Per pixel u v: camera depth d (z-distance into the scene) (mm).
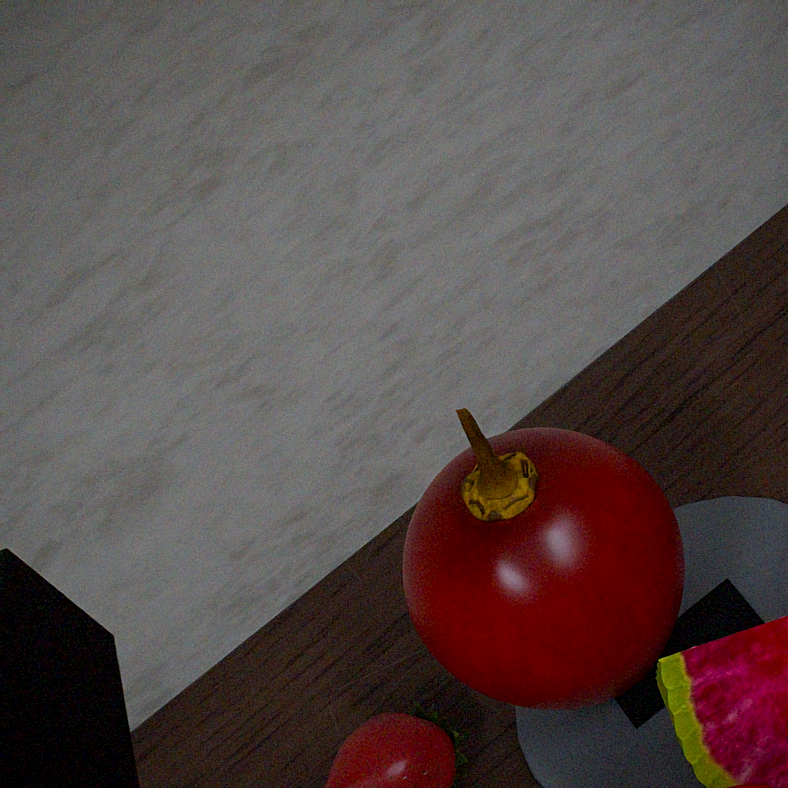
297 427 507
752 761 385
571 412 515
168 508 505
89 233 464
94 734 129
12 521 492
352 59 466
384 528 530
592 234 510
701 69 498
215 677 523
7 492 488
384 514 528
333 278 491
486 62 478
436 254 497
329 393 505
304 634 516
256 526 516
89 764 127
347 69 467
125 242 468
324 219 483
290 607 524
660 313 519
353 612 512
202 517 510
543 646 414
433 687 485
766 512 463
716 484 478
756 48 501
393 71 471
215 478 506
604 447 429
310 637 514
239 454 505
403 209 489
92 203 461
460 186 491
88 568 505
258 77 460
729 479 477
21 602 127
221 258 478
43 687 126
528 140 491
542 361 523
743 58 501
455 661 425
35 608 128
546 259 509
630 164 504
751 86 505
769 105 510
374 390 509
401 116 477
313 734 495
